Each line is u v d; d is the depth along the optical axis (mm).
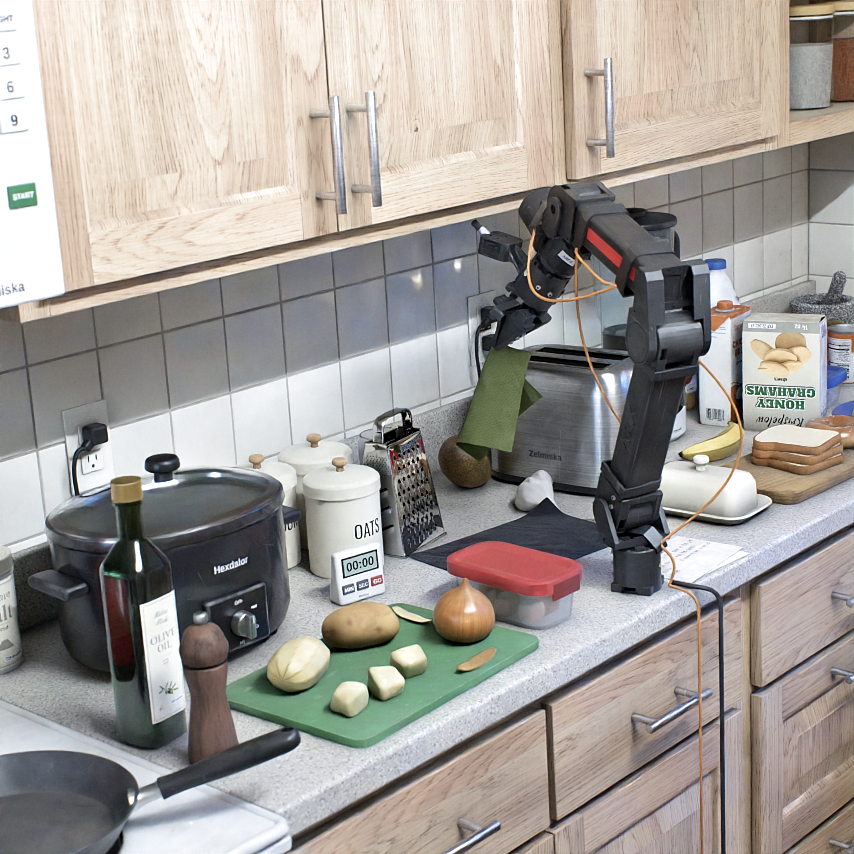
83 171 1778
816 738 2546
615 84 2443
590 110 2404
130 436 2287
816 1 3398
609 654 2074
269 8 1943
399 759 1805
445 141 2195
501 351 2337
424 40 2133
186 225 1888
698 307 2007
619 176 2512
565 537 2400
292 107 1983
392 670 1900
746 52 2688
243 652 2069
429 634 2062
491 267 2800
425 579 2275
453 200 2215
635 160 2502
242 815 1676
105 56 1777
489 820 1964
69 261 1778
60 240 1766
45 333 2162
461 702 1896
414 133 2144
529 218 2256
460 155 2219
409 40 2113
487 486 2653
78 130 1766
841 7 3071
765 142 2800
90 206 1798
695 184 3212
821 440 2592
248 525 2009
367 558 2209
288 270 2461
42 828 1641
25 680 2024
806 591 2456
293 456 2394
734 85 2678
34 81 1630
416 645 1955
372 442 2349
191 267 1928
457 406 2752
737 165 3312
